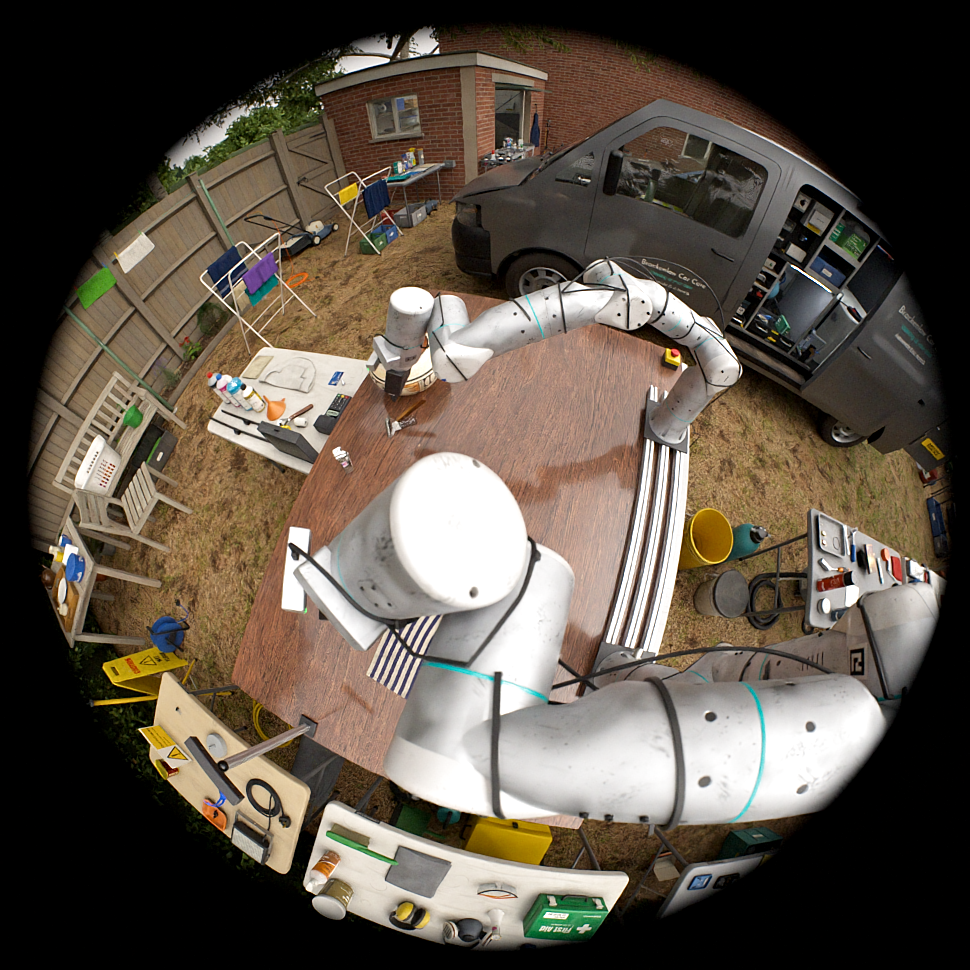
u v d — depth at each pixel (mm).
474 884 569
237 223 2453
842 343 1373
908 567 912
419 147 3052
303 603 280
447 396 1156
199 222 1953
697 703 137
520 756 138
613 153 989
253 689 742
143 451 1994
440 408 1136
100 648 1176
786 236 1149
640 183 2166
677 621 1640
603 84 3140
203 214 1936
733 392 2326
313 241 3331
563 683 246
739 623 1601
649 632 813
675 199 2168
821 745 79
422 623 863
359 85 2017
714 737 113
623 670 662
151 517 1799
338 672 794
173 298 2165
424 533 167
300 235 3139
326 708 745
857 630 142
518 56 2916
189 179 1463
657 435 1051
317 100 14920
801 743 86
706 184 1636
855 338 1152
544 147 5110
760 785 84
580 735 141
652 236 1481
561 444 1079
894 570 930
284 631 832
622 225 1498
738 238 1229
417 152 3137
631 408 1142
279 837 587
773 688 128
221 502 1934
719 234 1255
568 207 1515
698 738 116
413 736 157
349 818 676
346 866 569
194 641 1512
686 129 820
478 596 175
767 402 2309
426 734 156
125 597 1560
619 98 3344
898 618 105
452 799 125
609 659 771
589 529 968
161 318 2125
